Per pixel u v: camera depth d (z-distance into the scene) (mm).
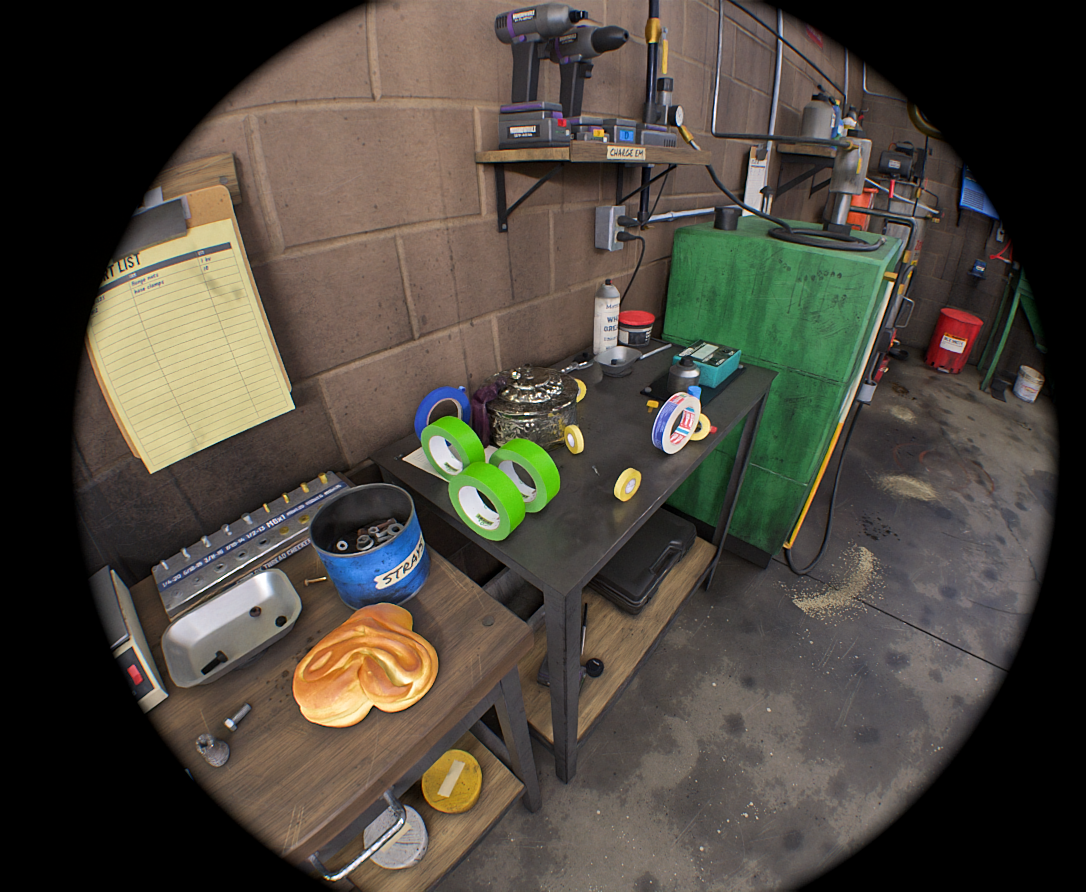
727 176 1596
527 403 784
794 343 1195
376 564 493
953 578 1602
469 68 681
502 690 592
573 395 816
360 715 414
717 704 1267
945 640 1378
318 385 714
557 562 604
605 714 1088
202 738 362
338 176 604
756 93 1536
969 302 3264
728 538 1748
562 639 650
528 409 770
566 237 1045
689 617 1527
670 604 1323
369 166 633
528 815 1031
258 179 524
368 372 777
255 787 356
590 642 1222
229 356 537
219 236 473
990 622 1407
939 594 1545
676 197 1369
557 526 661
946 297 3381
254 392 580
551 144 699
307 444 735
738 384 1056
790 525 1486
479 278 892
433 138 693
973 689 1201
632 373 1111
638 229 1273
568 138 734
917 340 3703
